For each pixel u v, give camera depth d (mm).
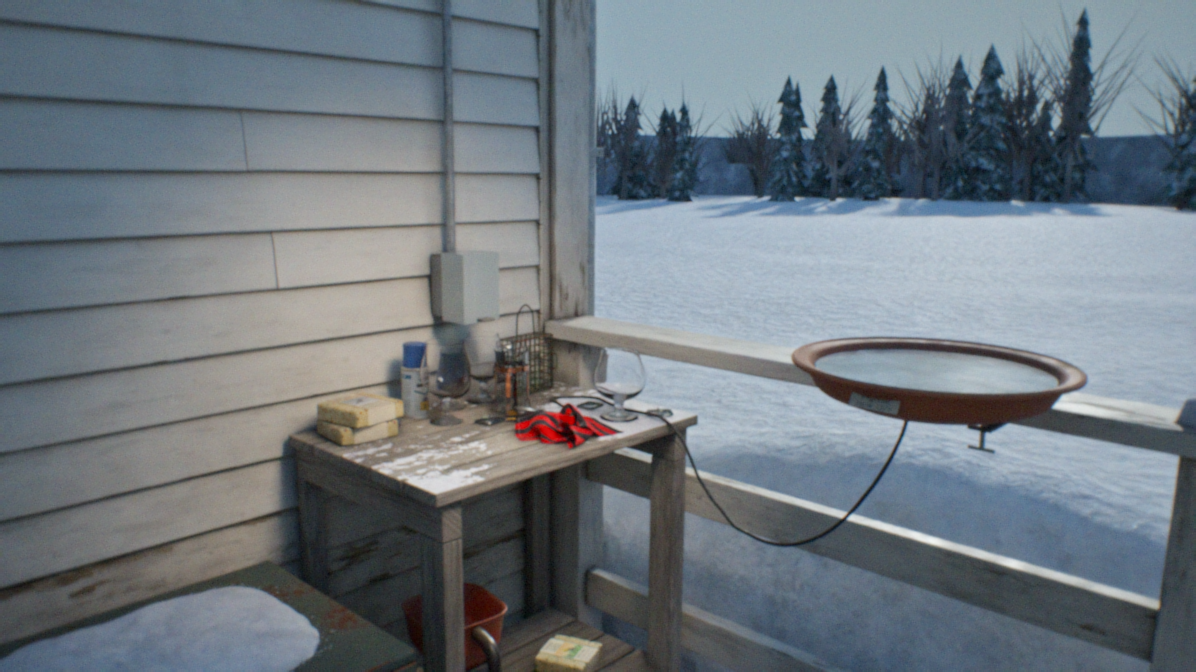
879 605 1911
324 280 1711
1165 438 1278
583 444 1643
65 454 1429
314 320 1710
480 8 1891
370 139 1748
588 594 2221
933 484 2010
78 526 1456
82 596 1473
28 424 1382
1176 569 1313
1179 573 1311
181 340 1532
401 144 1799
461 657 1480
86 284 1414
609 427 1748
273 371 1667
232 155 1554
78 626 1359
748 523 1861
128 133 1431
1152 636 1369
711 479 1919
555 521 2231
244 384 1628
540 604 2223
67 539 1445
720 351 1793
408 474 1470
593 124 2197
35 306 1364
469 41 1887
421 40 1801
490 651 1631
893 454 1444
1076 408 1378
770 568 2111
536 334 2139
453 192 1866
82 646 1249
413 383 1783
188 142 1499
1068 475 1946
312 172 1677
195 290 1538
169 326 1517
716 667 2110
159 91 1452
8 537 1385
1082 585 1438
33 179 1348
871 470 2122
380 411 1644
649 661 1961
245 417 1642
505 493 2145
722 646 1951
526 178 2061
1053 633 1697
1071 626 1448
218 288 1566
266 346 1644
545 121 2062
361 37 1703
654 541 1904
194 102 1493
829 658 1939
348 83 1697
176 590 1480
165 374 1528
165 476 1542
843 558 1719
